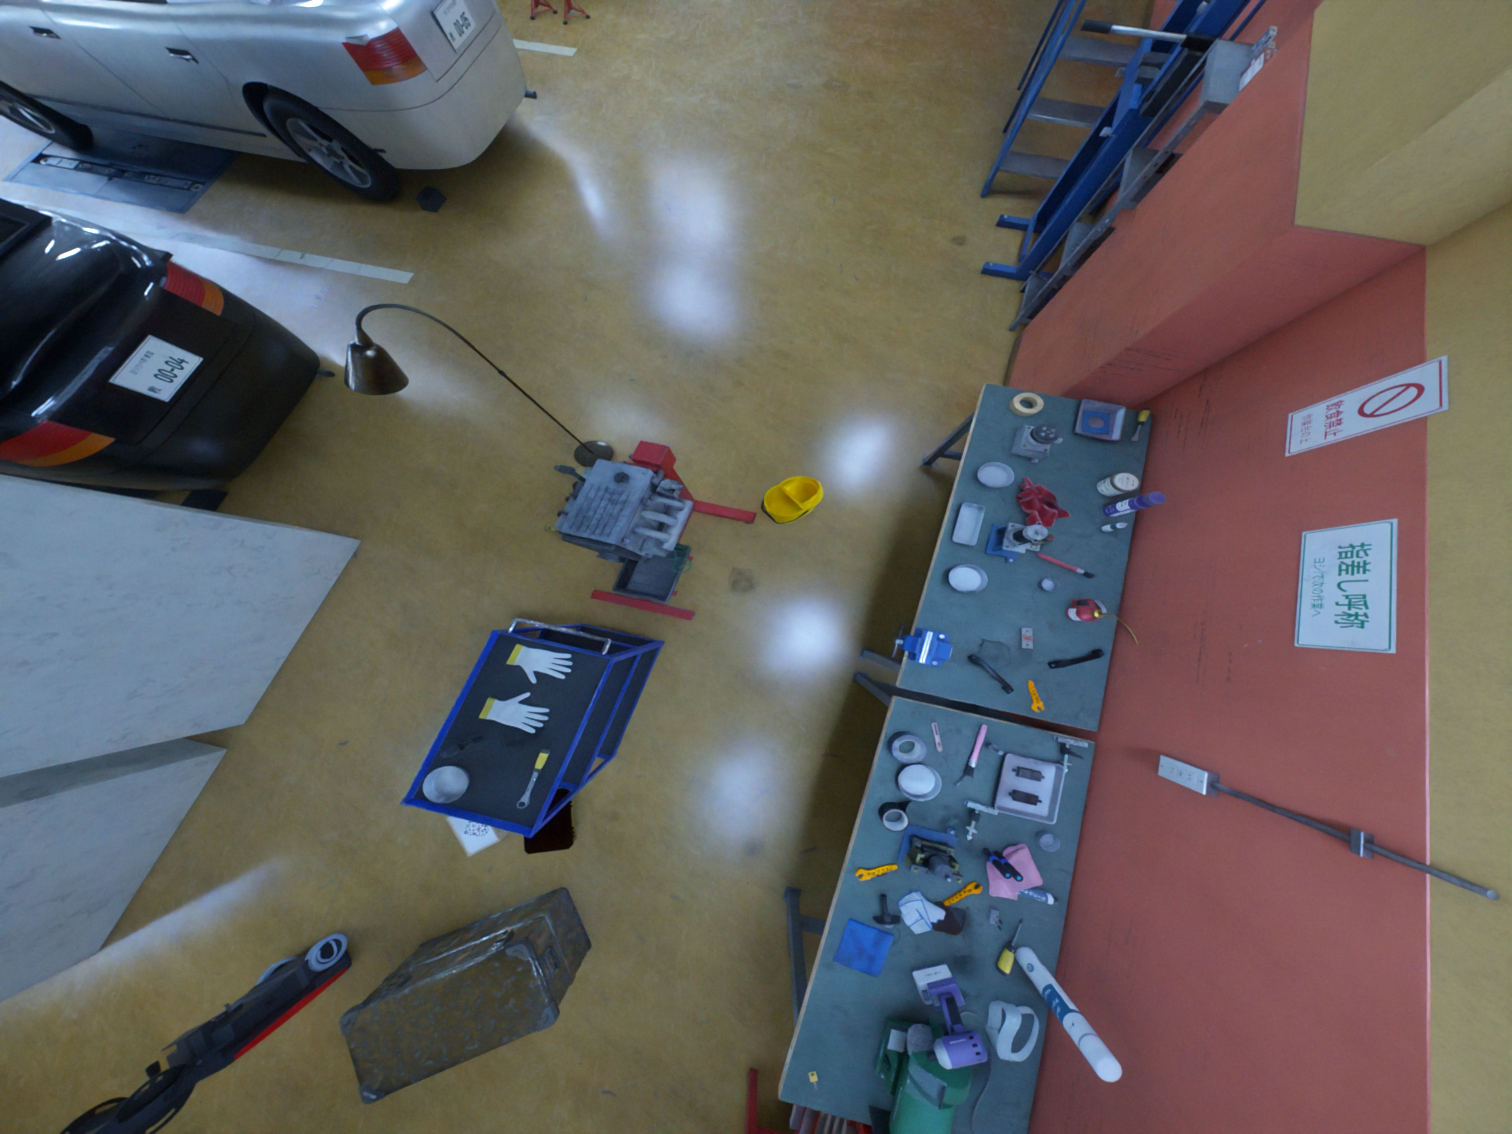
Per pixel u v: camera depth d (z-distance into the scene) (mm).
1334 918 774
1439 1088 621
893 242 2902
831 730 2132
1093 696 1420
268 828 2025
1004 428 1668
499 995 1583
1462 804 689
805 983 1476
